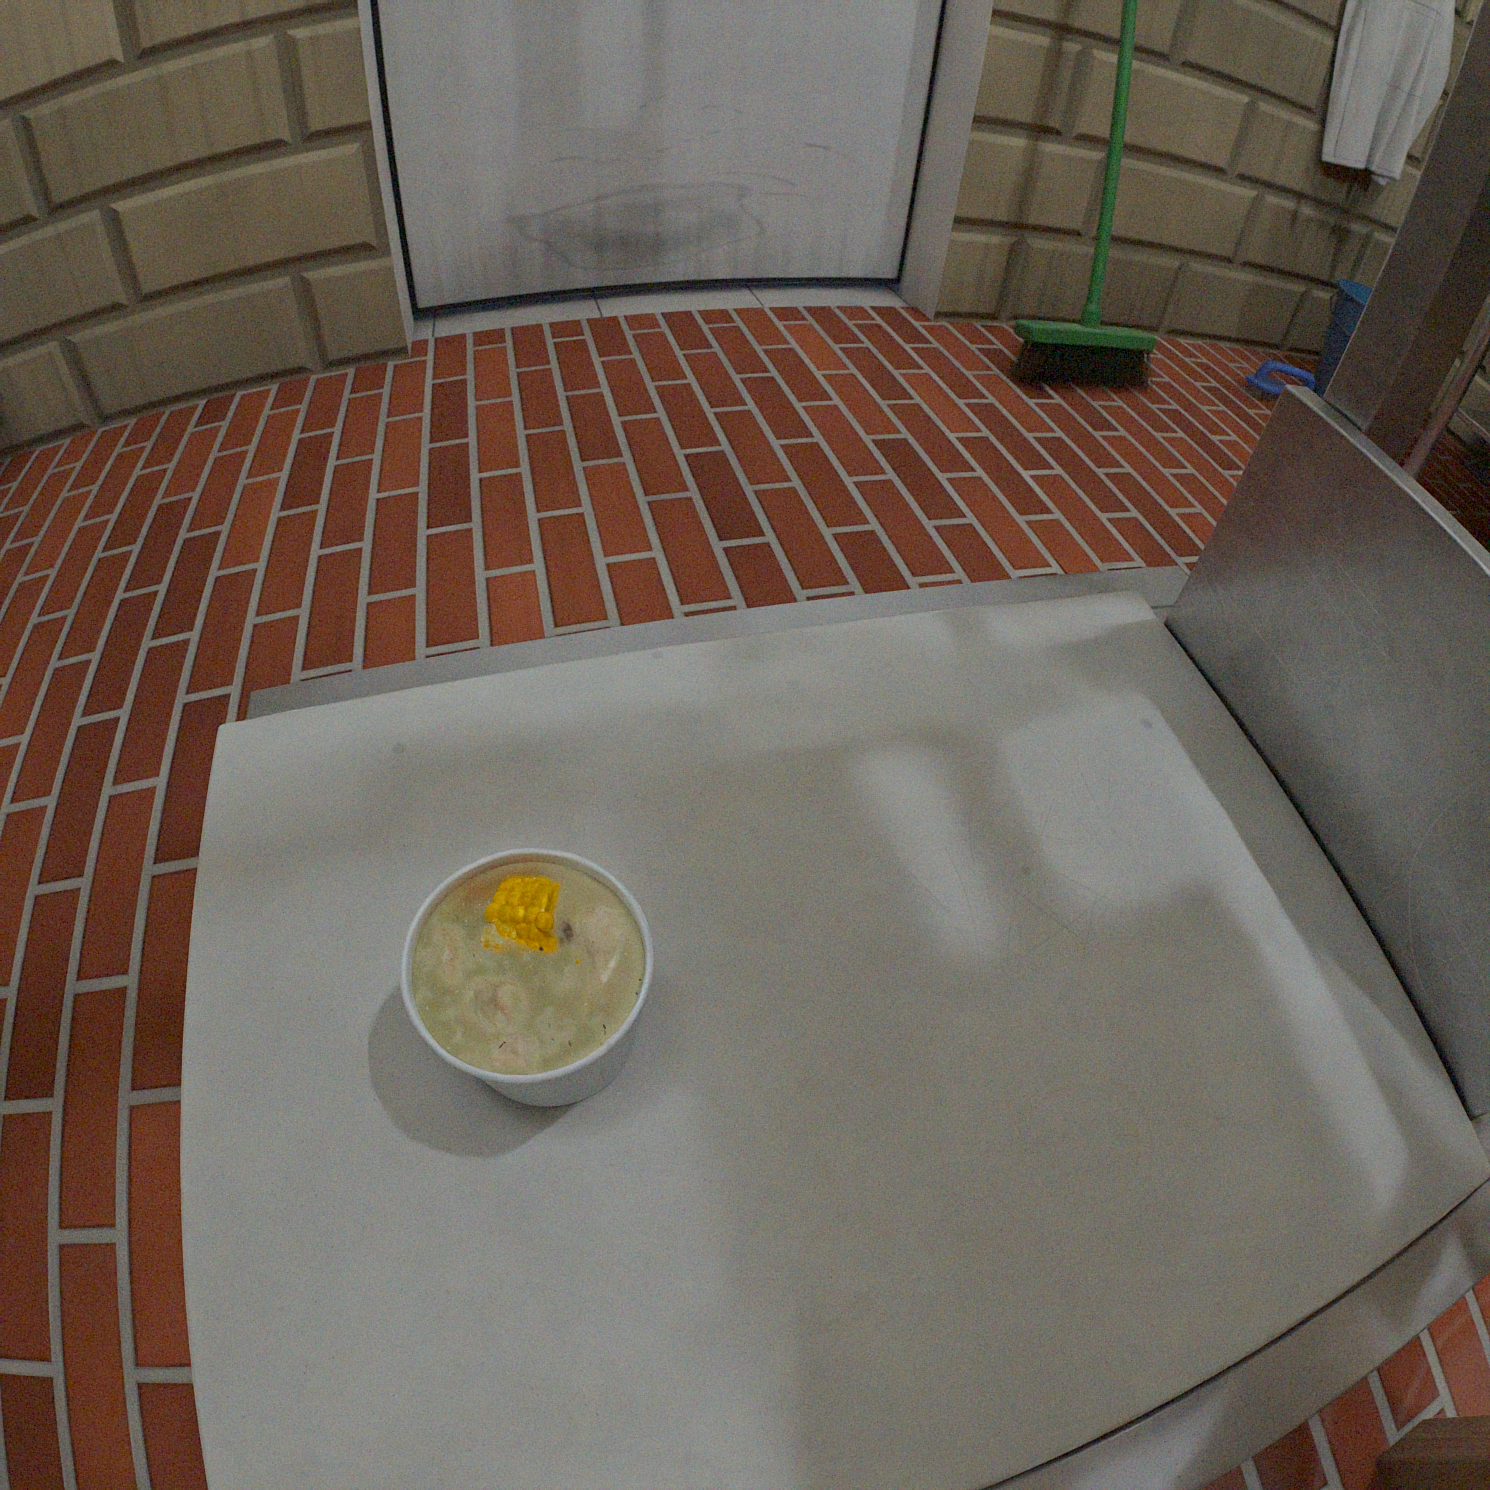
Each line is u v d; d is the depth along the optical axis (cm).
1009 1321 28.5
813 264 139.6
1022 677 50.6
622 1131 33.0
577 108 106.8
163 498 96.4
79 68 65.6
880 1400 26.6
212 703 74.3
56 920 58.5
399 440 104.5
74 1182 45.9
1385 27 87.6
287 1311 26.9
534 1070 28.0
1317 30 93.0
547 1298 28.5
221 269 98.5
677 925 39.1
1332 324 133.6
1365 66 95.8
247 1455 22.9
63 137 72.2
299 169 91.1
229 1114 31.6
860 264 141.4
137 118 75.3
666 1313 28.5
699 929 39.0
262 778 42.8
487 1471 24.0
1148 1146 33.1
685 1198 31.4
